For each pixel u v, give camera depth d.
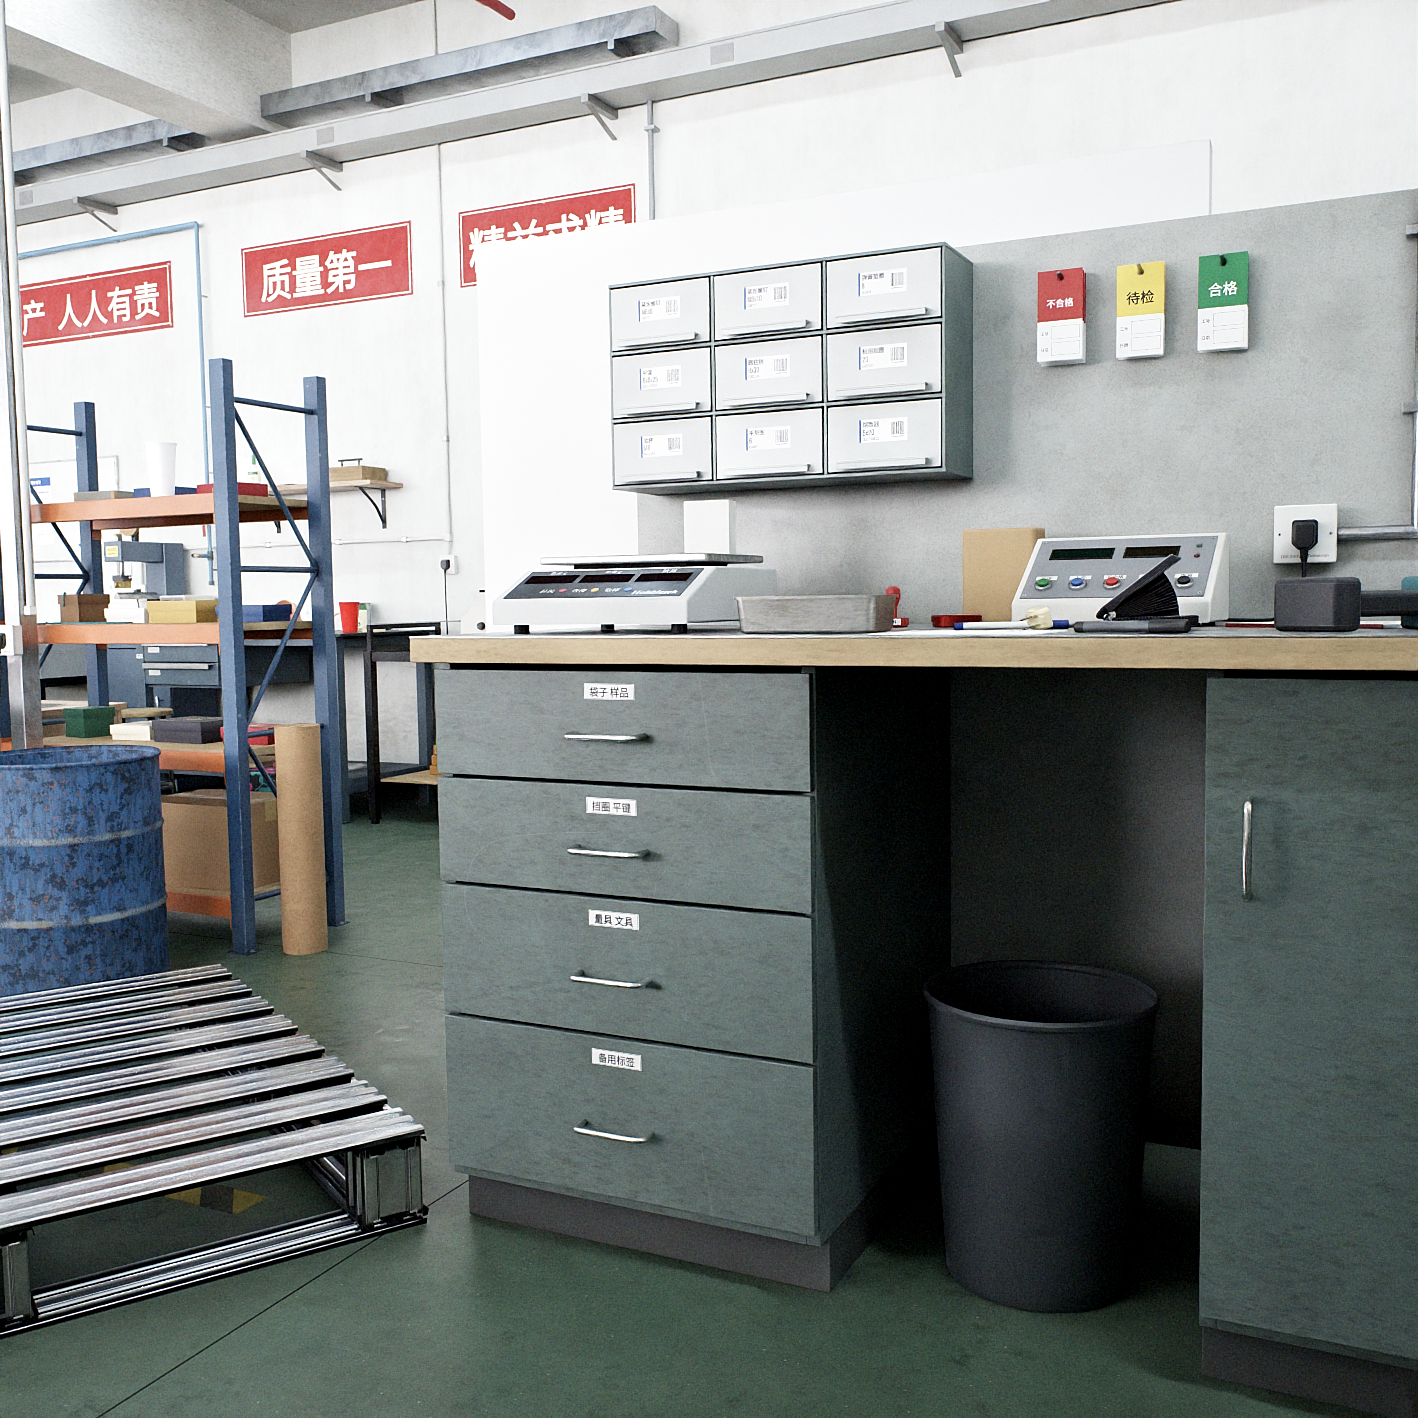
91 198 7.081
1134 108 5.011
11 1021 2.699
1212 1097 1.610
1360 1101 1.540
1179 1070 2.238
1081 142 5.101
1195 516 2.165
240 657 3.750
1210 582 1.886
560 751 1.969
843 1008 1.924
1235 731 1.569
